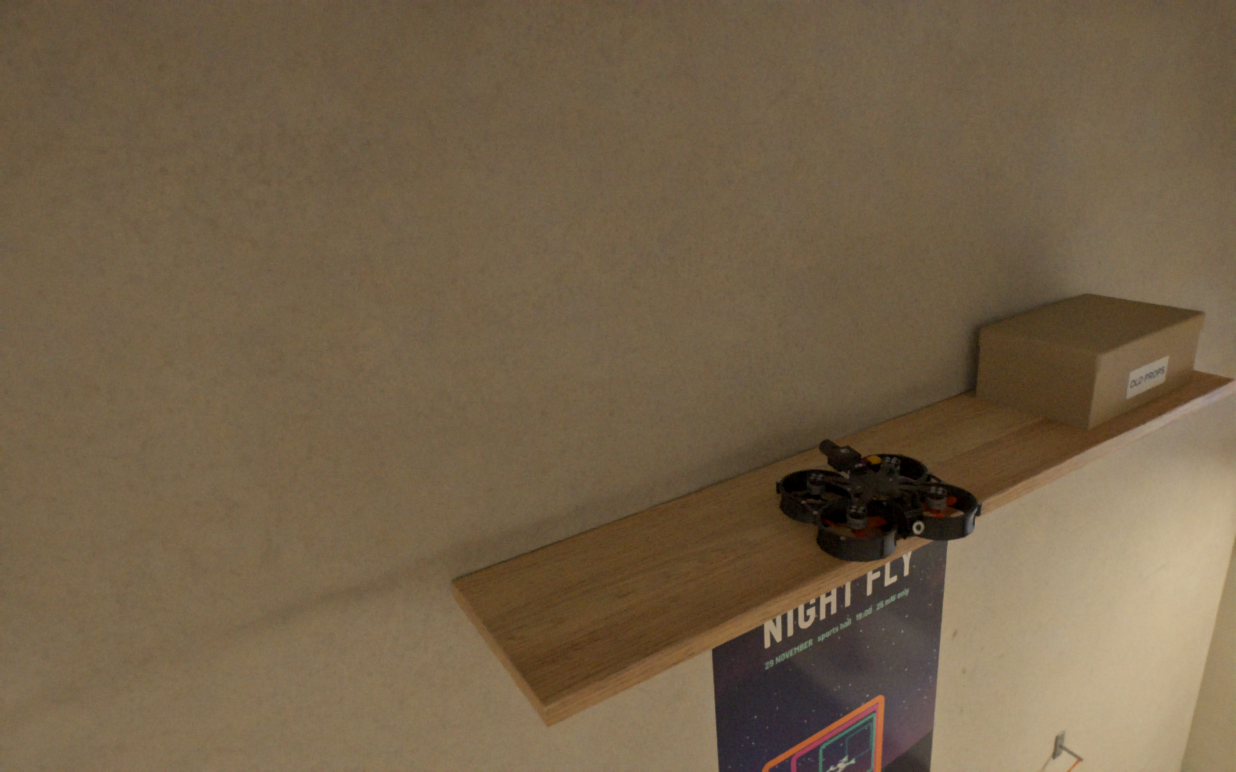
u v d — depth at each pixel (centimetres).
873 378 94.9
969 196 95.1
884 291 91.7
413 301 63.2
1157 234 120.5
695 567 70.9
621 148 69.1
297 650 66.0
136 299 53.2
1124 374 92.2
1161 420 94.0
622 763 90.3
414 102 59.1
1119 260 116.8
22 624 54.9
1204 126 119.1
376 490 65.9
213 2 51.0
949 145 90.8
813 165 81.0
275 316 58.1
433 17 58.2
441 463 68.3
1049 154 101.1
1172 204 120.4
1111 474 133.9
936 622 117.2
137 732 61.0
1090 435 89.9
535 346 70.0
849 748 114.1
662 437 80.3
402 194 60.5
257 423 59.5
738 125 74.9
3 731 56.1
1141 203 115.7
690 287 77.1
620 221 71.1
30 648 55.5
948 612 118.4
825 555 71.1
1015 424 94.2
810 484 78.2
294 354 59.5
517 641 62.8
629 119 68.8
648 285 74.5
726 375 82.6
